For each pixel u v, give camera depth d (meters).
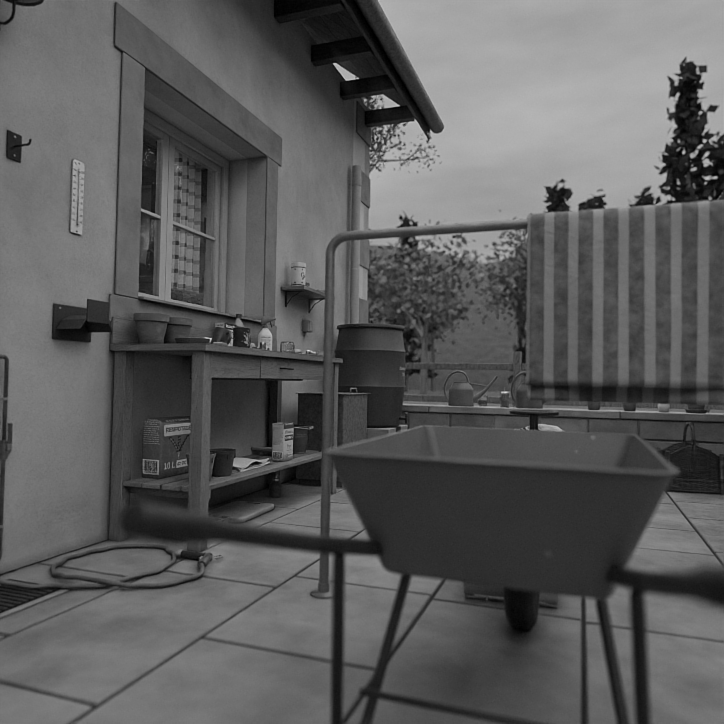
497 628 1.791
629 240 1.749
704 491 4.129
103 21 2.659
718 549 2.708
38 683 1.425
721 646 1.693
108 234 2.693
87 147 2.576
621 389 1.787
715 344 1.679
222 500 3.558
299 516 3.220
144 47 2.890
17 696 1.363
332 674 1.093
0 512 2.161
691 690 1.444
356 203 5.392
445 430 1.875
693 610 1.961
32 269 2.321
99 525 2.650
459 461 1.060
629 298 1.741
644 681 0.911
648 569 2.394
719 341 1.676
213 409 3.467
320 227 4.869
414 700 1.173
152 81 3.034
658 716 1.328
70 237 2.493
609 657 1.149
